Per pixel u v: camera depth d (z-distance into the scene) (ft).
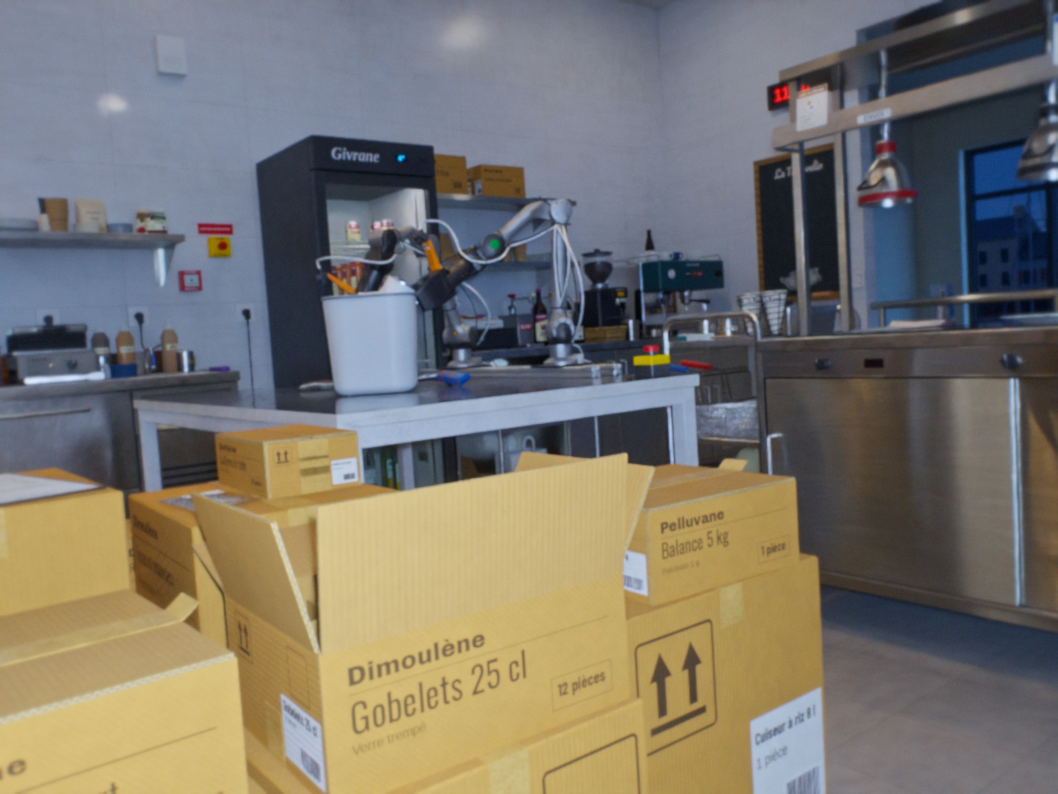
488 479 2.842
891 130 28.102
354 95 14.656
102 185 12.346
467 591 2.853
